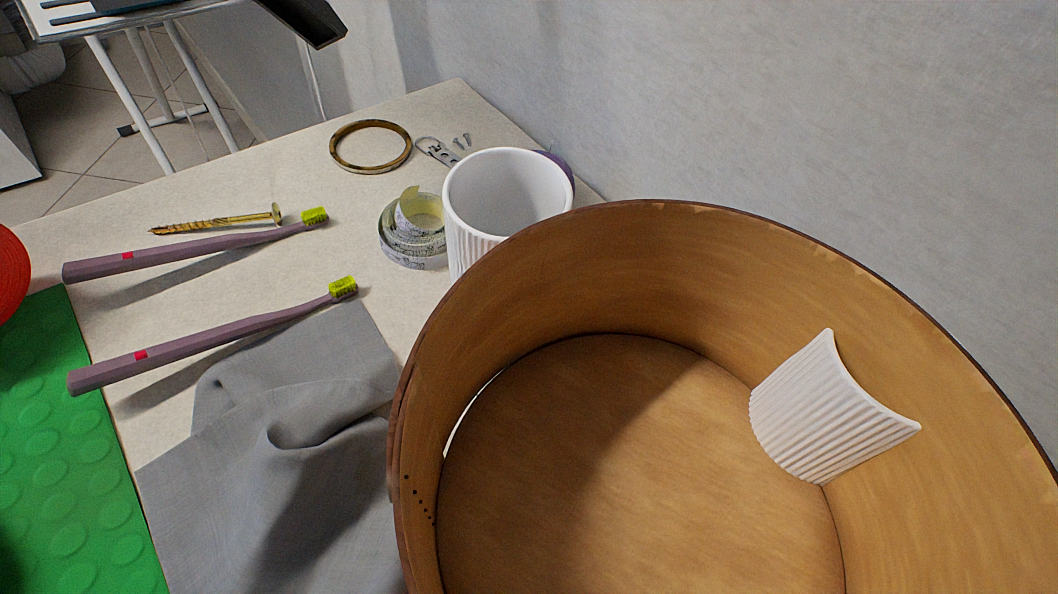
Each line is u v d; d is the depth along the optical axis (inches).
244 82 62.06
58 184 63.64
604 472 11.33
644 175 15.95
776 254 9.56
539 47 17.04
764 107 11.85
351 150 18.05
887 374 9.10
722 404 12.30
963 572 7.79
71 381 10.89
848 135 10.68
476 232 10.53
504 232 14.48
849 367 9.80
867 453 9.74
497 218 13.95
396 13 23.75
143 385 12.29
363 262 15.11
